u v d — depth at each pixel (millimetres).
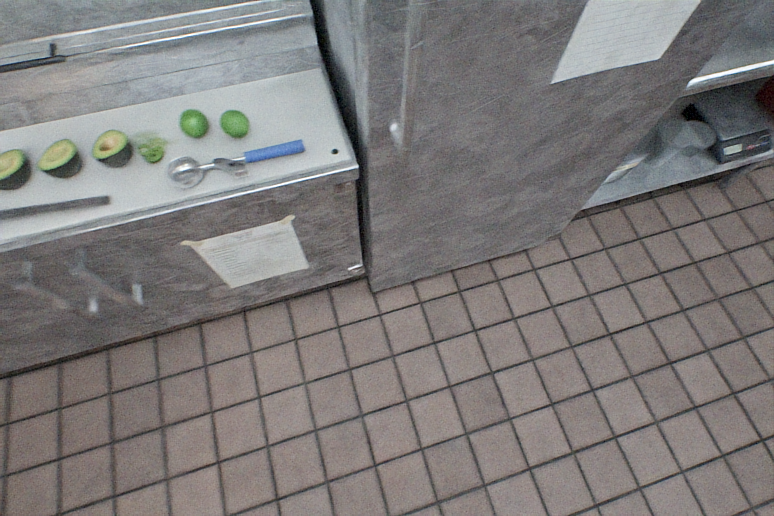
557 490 1345
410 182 871
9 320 952
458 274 1639
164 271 966
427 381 1471
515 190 1056
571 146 942
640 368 1511
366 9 498
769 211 1800
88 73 801
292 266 1143
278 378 1460
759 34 947
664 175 1517
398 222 1018
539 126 831
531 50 639
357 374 1474
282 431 1392
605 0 594
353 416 1417
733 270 1681
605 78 757
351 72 687
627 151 1051
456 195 984
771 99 1733
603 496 1342
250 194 745
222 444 1371
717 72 896
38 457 1340
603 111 852
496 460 1375
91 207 704
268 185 747
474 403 1446
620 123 916
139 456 1349
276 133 778
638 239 1728
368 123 676
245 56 869
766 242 1738
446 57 600
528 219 1261
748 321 1595
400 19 523
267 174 741
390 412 1426
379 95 627
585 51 675
